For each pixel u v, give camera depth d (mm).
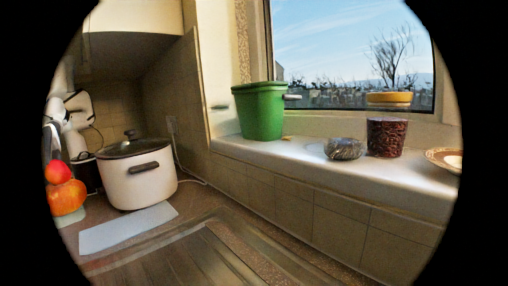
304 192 354
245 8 631
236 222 457
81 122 825
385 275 257
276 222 441
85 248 361
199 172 751
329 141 335
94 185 642
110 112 1254
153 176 527
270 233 414
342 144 318
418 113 357
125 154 476
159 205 553
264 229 428
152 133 1298
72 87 768
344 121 468
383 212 248
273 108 487
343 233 306
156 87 975
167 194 572
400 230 232
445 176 225
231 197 581
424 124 334
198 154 716
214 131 631
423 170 255
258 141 528
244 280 302
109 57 707
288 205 396
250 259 346
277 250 360
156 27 542
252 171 469
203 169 712
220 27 583
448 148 280
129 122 1351
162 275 317
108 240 398
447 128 300
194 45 555
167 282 303
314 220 350
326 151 363
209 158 648
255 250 367
